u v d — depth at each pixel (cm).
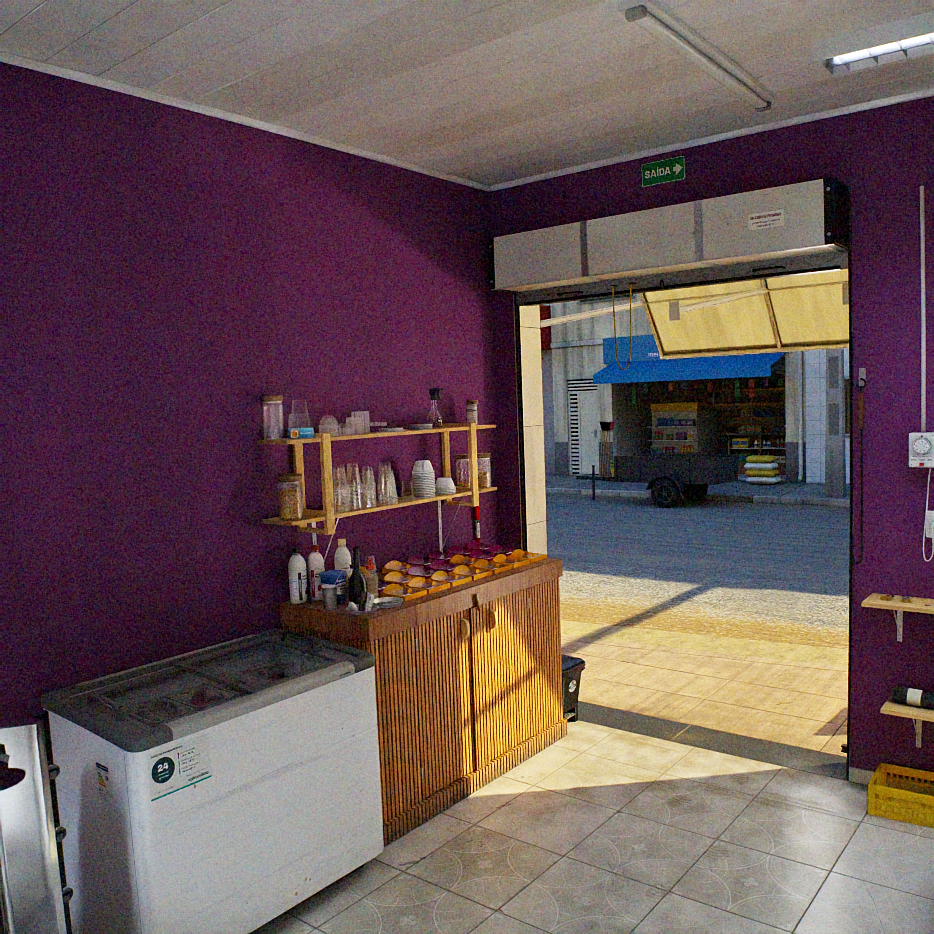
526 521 500.9
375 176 419.3
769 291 565.5
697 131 398.4
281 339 375.9
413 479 430.7
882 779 378.9
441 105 352.0
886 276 364.1
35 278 290.0
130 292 318.5
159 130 325.7
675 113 371.5
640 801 383.9
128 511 320.1
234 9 257.2
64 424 299.7
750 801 378.4
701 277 419.2
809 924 286.2
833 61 301.1
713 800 381.1
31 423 290.4
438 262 458.4
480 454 464.2
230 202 352.7
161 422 330.3
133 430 321.0
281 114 354.3
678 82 333.9
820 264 383.1
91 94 303.4
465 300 477.4
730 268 408.7
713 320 605.1
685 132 399.5
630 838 351.2
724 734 455.4
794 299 562.3
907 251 357.8
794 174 384.3
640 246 410.1
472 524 486.9
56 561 298.5
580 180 454.1
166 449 332.3
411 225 440.8
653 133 399.9
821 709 484.1
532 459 506.7
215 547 351.3
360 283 413.1
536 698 441.4
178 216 333.6
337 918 302.6
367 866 337.6
